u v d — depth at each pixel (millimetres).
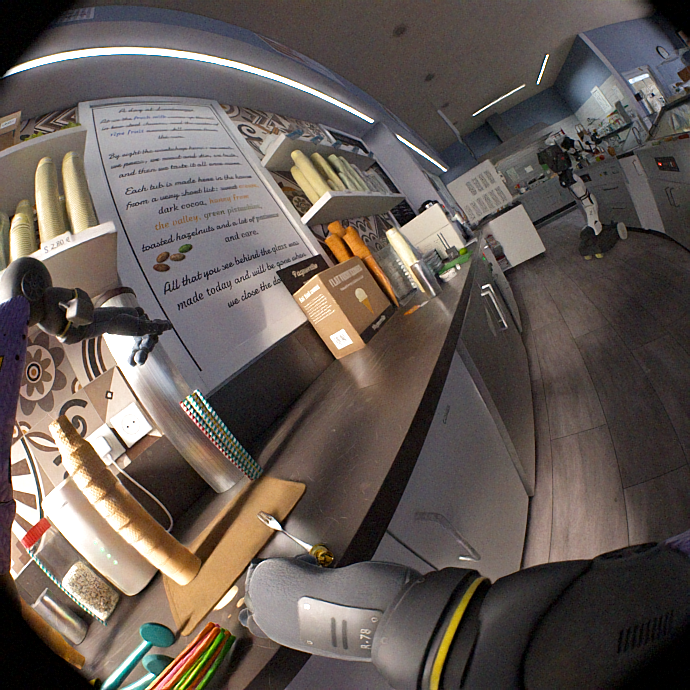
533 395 1320
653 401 645
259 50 787
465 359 608
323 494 284
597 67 1553
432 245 1754
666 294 924
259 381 736
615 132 1398
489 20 1249
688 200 558
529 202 5210
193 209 749
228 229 843
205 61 664
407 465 288
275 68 993
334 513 241
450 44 1720
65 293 142
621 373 915
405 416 346
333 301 857
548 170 4943
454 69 2322
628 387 821
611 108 2152
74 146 279
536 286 2558
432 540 299
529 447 815
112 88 417
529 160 5079
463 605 51
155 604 154
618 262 1647
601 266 1838
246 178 996
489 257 1855
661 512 308
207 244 759
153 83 579
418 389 393
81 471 165
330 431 446
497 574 395
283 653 93
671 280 935
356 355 852
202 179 810
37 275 103
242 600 156
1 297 68
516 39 1633
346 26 1148
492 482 511
